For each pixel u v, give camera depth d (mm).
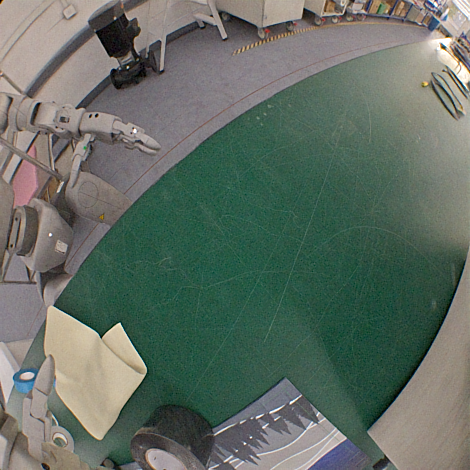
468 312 107
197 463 94
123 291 168
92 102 1186
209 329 163
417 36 1655
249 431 143
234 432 142
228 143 189
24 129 152
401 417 104
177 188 182
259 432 142
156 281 169
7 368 270
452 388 71
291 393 149
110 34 651
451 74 266
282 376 155
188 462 94
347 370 153
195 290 168
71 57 703
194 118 1099
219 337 162
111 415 128
